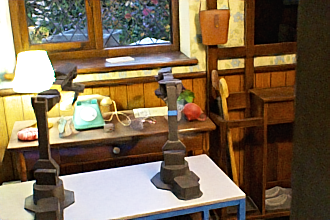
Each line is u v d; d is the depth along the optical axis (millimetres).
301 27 509
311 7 486
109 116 2771
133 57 2960
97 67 2741
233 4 2841
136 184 2191
